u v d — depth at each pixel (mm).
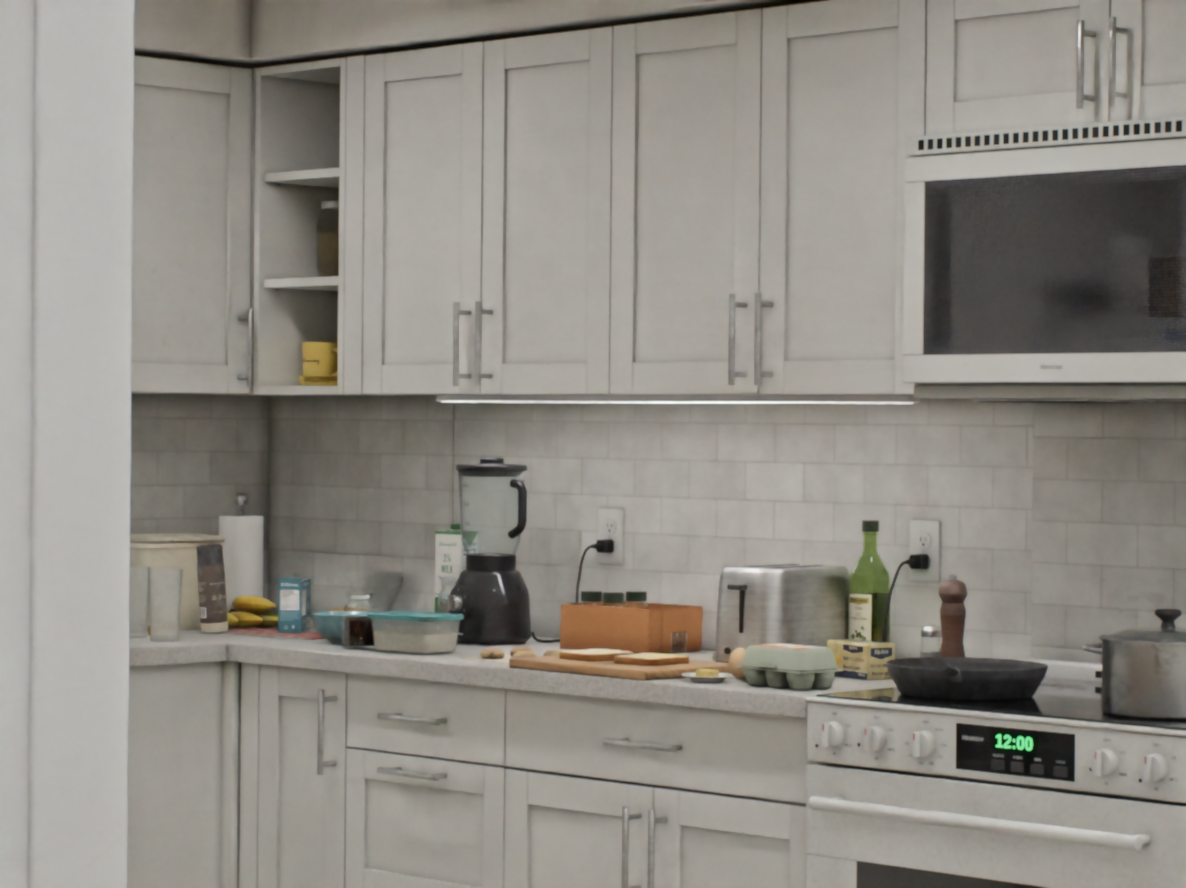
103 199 621
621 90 5739
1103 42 4963
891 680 5344
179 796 6059
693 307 5618
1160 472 5264
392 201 6210
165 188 6362
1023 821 4692
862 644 5347
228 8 6407
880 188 5304
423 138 6144
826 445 5798
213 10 6378
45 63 611
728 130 5557
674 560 6079
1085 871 4610
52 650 614
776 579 5460
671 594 6084
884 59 5298
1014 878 4704
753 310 5503
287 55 6370
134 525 6703
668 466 6091
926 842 4826
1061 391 4979
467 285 6040
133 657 5930
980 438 5539
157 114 6345
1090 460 5368
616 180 5748
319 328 6632
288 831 6023
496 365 5980
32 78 610
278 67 6461
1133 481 5303
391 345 6212
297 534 6906
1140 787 4542
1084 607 5376
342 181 6314
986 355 5049
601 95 5776
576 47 5824
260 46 6425
